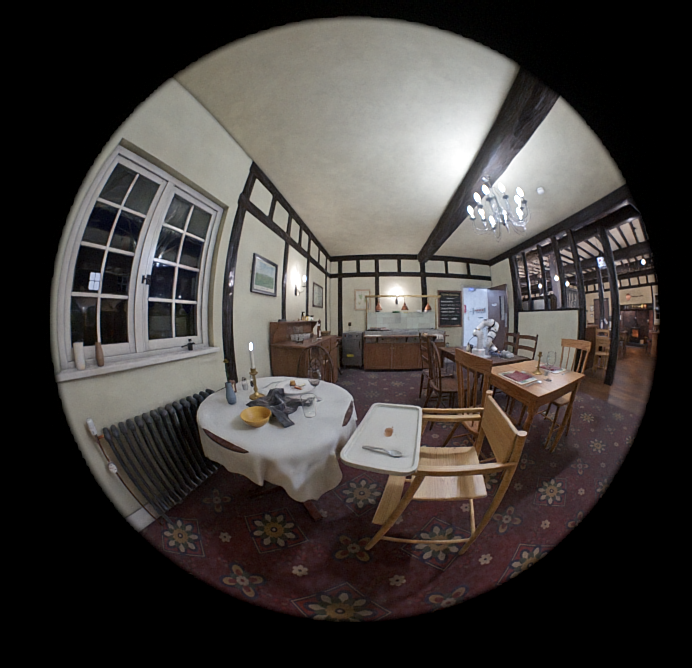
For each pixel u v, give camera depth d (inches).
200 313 38.91
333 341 110.29
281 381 42.55
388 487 23.31
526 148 19.85
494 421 17.11
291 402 31.16
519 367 41.33
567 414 19.76
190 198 26.85
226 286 45.96
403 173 59.09
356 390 107.53
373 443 19.54
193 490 16.39
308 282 118.67
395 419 25.45
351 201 83.97
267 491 26.40
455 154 40.70
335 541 15.21
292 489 15.64
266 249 67.47
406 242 138.89
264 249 65.98
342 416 27.95
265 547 9.68
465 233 108.00
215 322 42.01
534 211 53.87
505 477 9.40
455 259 160.77
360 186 70.75
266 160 45.81
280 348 70.81
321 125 33.31
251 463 15.18
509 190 48.80
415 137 37.21
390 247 152.24
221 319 44.59
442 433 54.91
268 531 14.57
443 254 158.90
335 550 12.62
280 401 29.86
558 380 23.22
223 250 42.95
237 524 13.24
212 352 38.89
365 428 23.31
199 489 17.98
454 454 21.62
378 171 59.32
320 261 145.56
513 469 9.05
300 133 35.69
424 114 25.62
